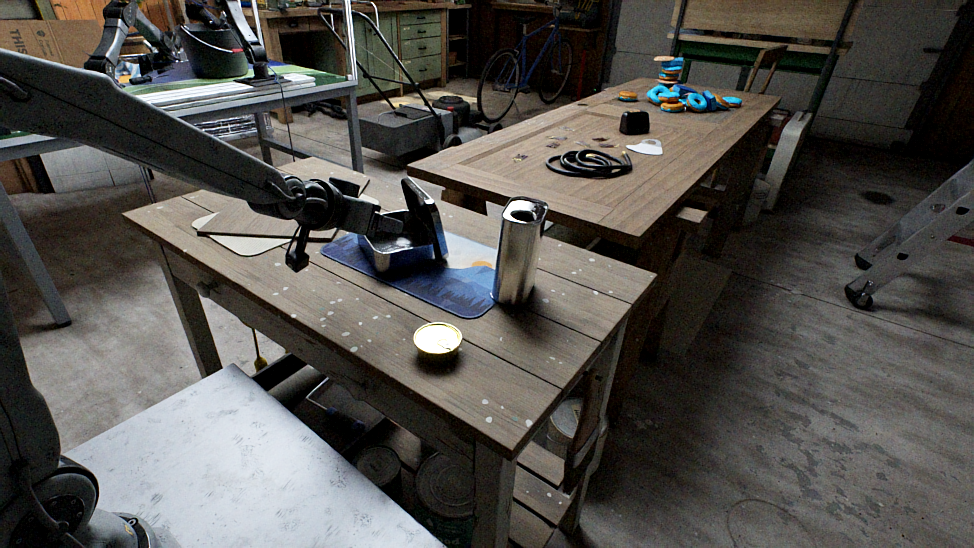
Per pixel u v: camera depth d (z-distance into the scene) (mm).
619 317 799
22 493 364
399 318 778
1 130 1657
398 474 1067
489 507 710
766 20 3196
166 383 1732
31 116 330
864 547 1313
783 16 3137
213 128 3914
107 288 2208
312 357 860
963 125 4012
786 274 2493
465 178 1475
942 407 1752
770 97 2573
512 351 720
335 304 805
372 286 853
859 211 3192
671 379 1826
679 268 1544
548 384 665
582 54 5168
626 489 1434
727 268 2525
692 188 1506
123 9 1919
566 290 861
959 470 1530
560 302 829
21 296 2138
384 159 3759
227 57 2498
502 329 763
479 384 661
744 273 2489
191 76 2565
